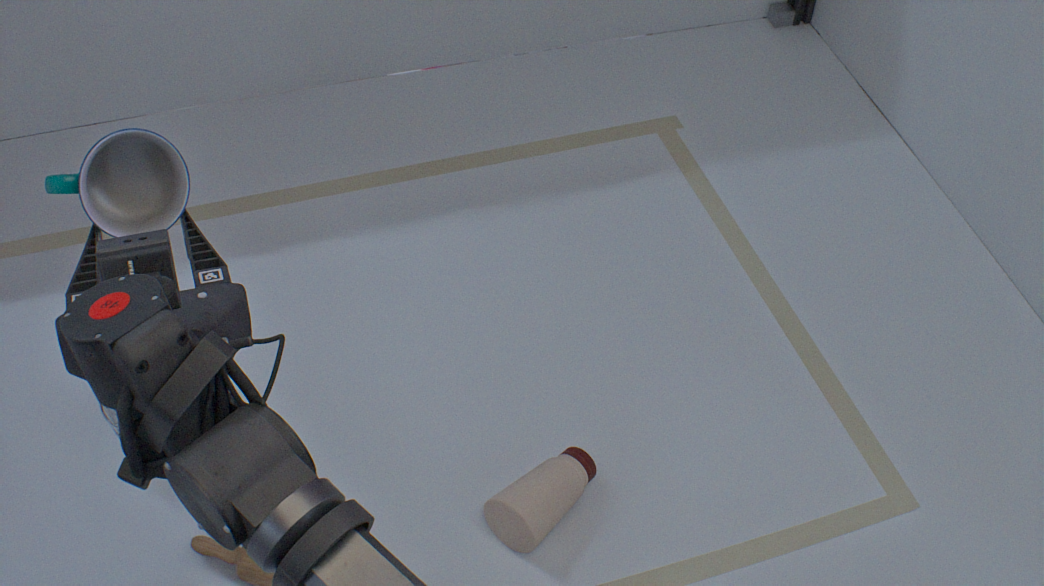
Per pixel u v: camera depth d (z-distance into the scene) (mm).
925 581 1091
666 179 1471
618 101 1570
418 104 1523
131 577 996
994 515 1153
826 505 1147
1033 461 1208
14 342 1168
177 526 1044
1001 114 1372
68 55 1349
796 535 1118
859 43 1636
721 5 1700
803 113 1595
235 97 1488
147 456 609
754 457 1183
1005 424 1242
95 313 582
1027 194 1351
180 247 1299
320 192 1388
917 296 1370
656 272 1356
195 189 1367
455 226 1373
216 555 1004
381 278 1303
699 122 1557
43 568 984
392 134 1476
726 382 1250
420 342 1244
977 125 1420
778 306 1337
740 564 1089
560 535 1093
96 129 1421
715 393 1238
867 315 1340
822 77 1658
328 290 1281
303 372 1196
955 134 1465
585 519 1109
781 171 1505
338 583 536
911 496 1163
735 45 1690
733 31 1714
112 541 1020
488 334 1263
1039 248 1346
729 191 1467
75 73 1369
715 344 1287
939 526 1139
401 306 1277
